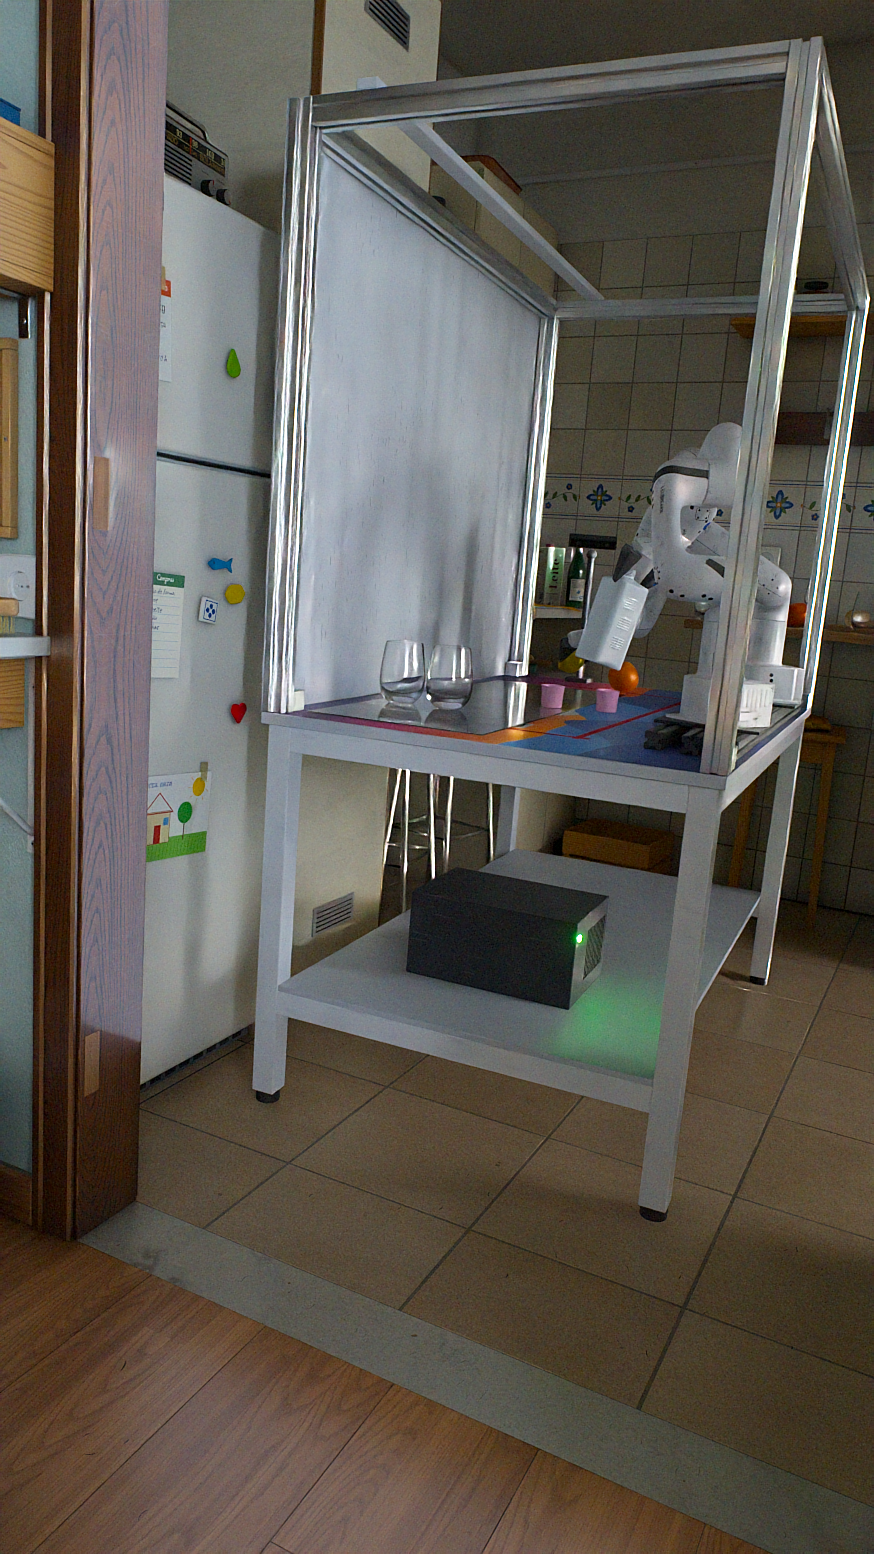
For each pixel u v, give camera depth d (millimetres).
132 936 1569
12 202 1261
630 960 2222
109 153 1313
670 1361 1411
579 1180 1823
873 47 3187
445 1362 1378
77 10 1260
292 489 1786
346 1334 1415
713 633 1871
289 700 1875
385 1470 1206
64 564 1384
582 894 2092
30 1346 1351
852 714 3454
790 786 2707
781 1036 2490
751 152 3374
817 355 3360
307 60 1946
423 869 3508
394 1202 1721
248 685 2033
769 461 1503
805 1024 2572
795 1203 1804
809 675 2665
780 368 1463
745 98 3361
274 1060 1982
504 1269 1574
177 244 1695
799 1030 2533
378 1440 1247
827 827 3535
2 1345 1349
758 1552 1139
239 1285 1494
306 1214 1669
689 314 2660
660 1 3058
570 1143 1942
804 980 2871
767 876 2762
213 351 1806
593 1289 1544
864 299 2419
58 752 1433
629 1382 1368
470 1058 1812
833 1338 1479
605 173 3572
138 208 1368
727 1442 1283
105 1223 1609
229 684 1982
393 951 2168
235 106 2025
